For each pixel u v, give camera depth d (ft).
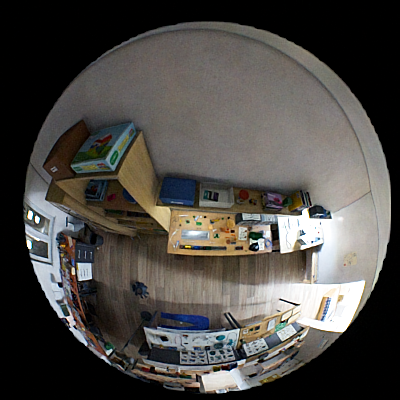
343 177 1.993
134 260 6.192
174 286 6.075
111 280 5.195
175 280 6.238
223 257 7.231
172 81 0.852
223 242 5.194
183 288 6.118
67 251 3.042
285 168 2.431
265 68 0.543
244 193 2.991
